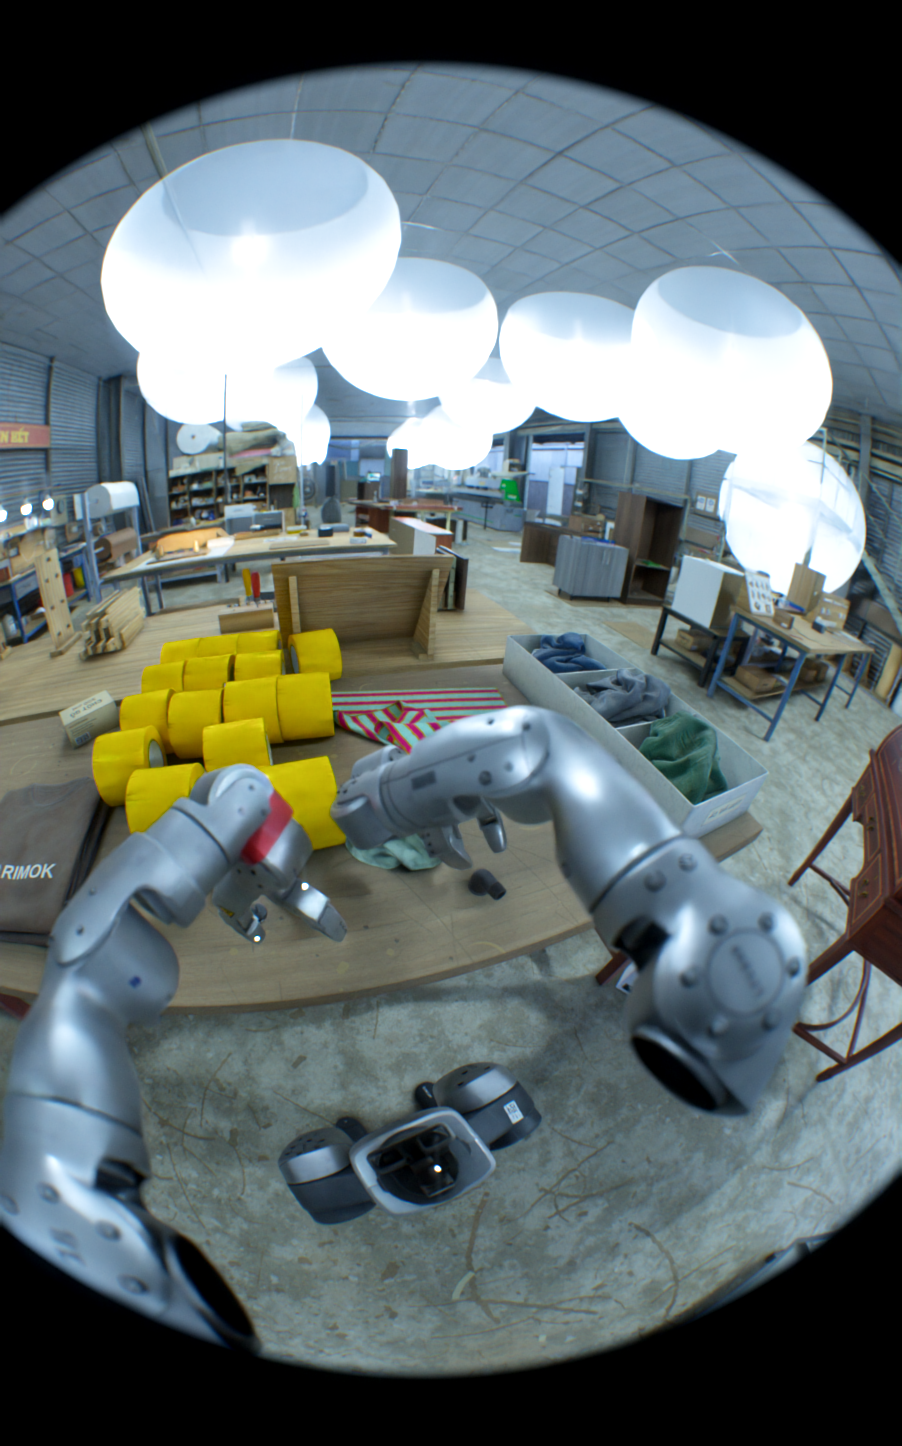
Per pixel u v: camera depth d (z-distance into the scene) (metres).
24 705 0.840
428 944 0.455
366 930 0.467
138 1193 0.051
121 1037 0.122
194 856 0.212
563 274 2.503
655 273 1.886
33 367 2.192
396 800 0.288
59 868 0.419
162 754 0.646
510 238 1.946
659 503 4.662
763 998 0.086
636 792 0.185
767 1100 0.534
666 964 0.117
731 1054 0.079
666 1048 0.098
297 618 0.965
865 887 0.565
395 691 0.977
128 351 3.570
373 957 0.436
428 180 1.086
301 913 0.326
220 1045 0.819
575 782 0.207
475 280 2.844
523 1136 0.292
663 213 0.865
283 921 0.465
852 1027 0.591
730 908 0.120
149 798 0.464
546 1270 0.249
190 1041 0.804
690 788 0.569
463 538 8.695
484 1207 0.470
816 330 1.269
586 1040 0.892
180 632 1.290
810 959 0.934
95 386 4.126
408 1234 0.397
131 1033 0.762
